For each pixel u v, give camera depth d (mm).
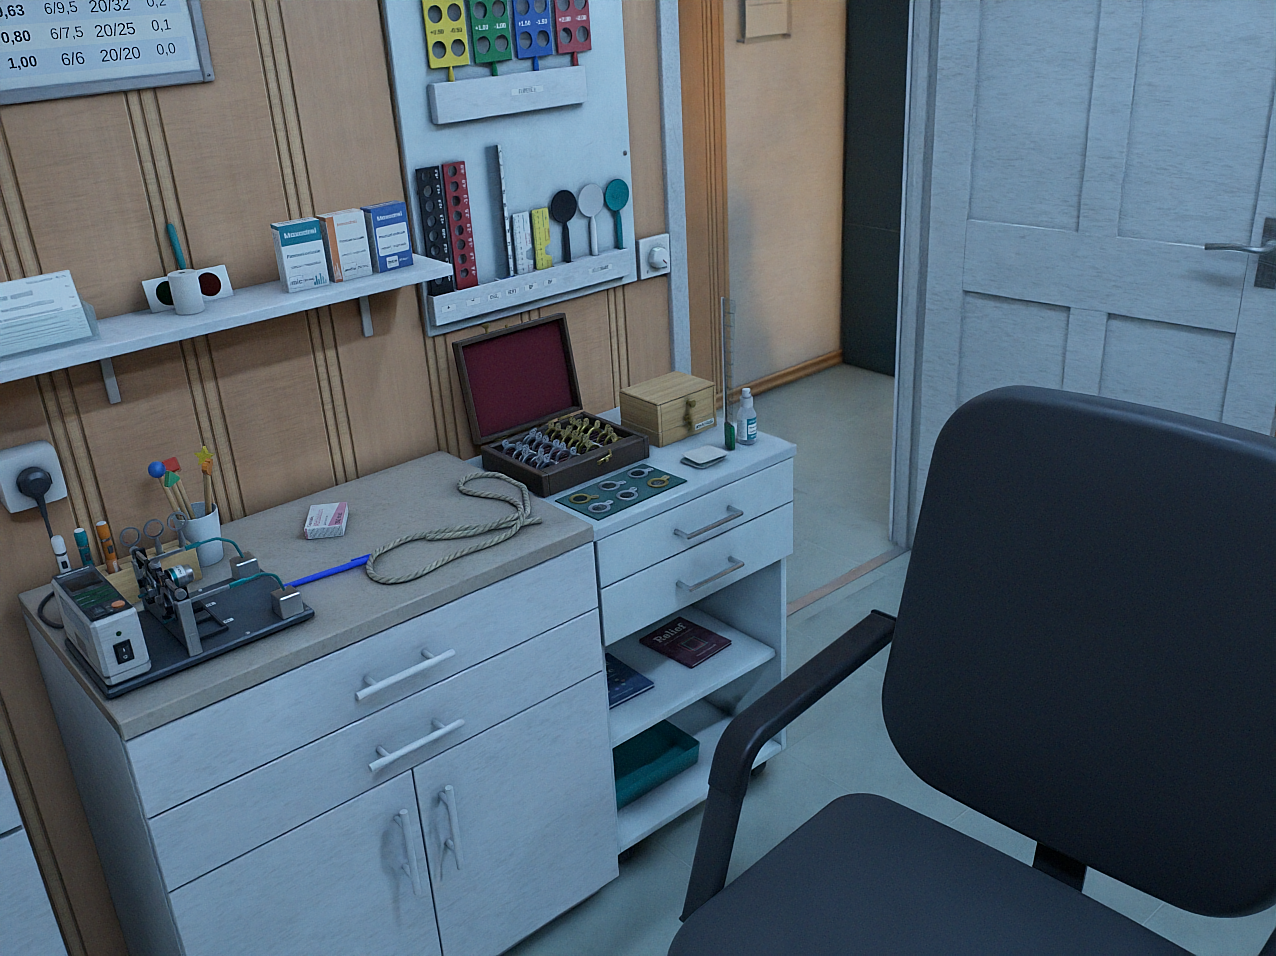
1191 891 1523
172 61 1728
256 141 1848
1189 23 2464
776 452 2179
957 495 1666
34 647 1819
